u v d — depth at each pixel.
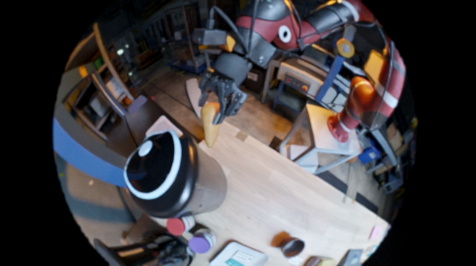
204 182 0.141
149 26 4.016
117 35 3.082
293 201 0.294
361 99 0.218
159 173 0.106
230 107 0.228
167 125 0.604
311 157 0.933
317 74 0.980
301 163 0.912
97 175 0.112
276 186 0.325
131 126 0.618
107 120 0.917
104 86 0.396
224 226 0.265
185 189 0.107
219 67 0.194
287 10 0.103
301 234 0.225
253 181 0.338
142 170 0.105
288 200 0.297
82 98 0.325
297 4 2.265
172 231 0.183
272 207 0.291
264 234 0.245
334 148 0.465
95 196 0.177
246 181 0.339
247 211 0.289
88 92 0.487
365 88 0.197
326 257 0.115
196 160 0.131
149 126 0.608
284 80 1.098
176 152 0.122
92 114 0.505
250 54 0.165
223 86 0.224
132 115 0.674
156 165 0.109
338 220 0.214
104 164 0.136
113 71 0.456
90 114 0.459
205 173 0.150
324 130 0.525
